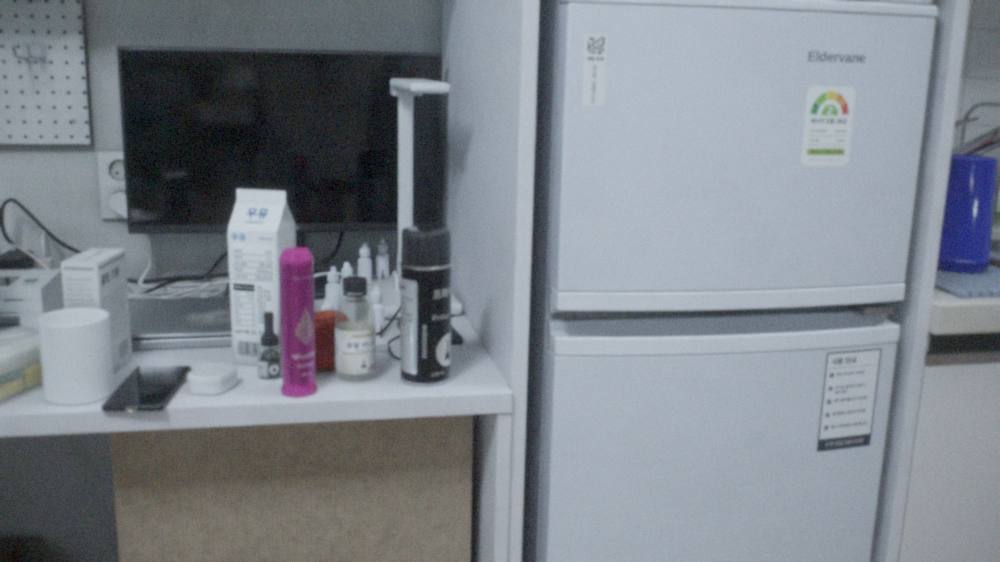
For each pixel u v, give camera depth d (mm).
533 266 1350
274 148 1659
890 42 1226
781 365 1290
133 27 1678
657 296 1234
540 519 1341
